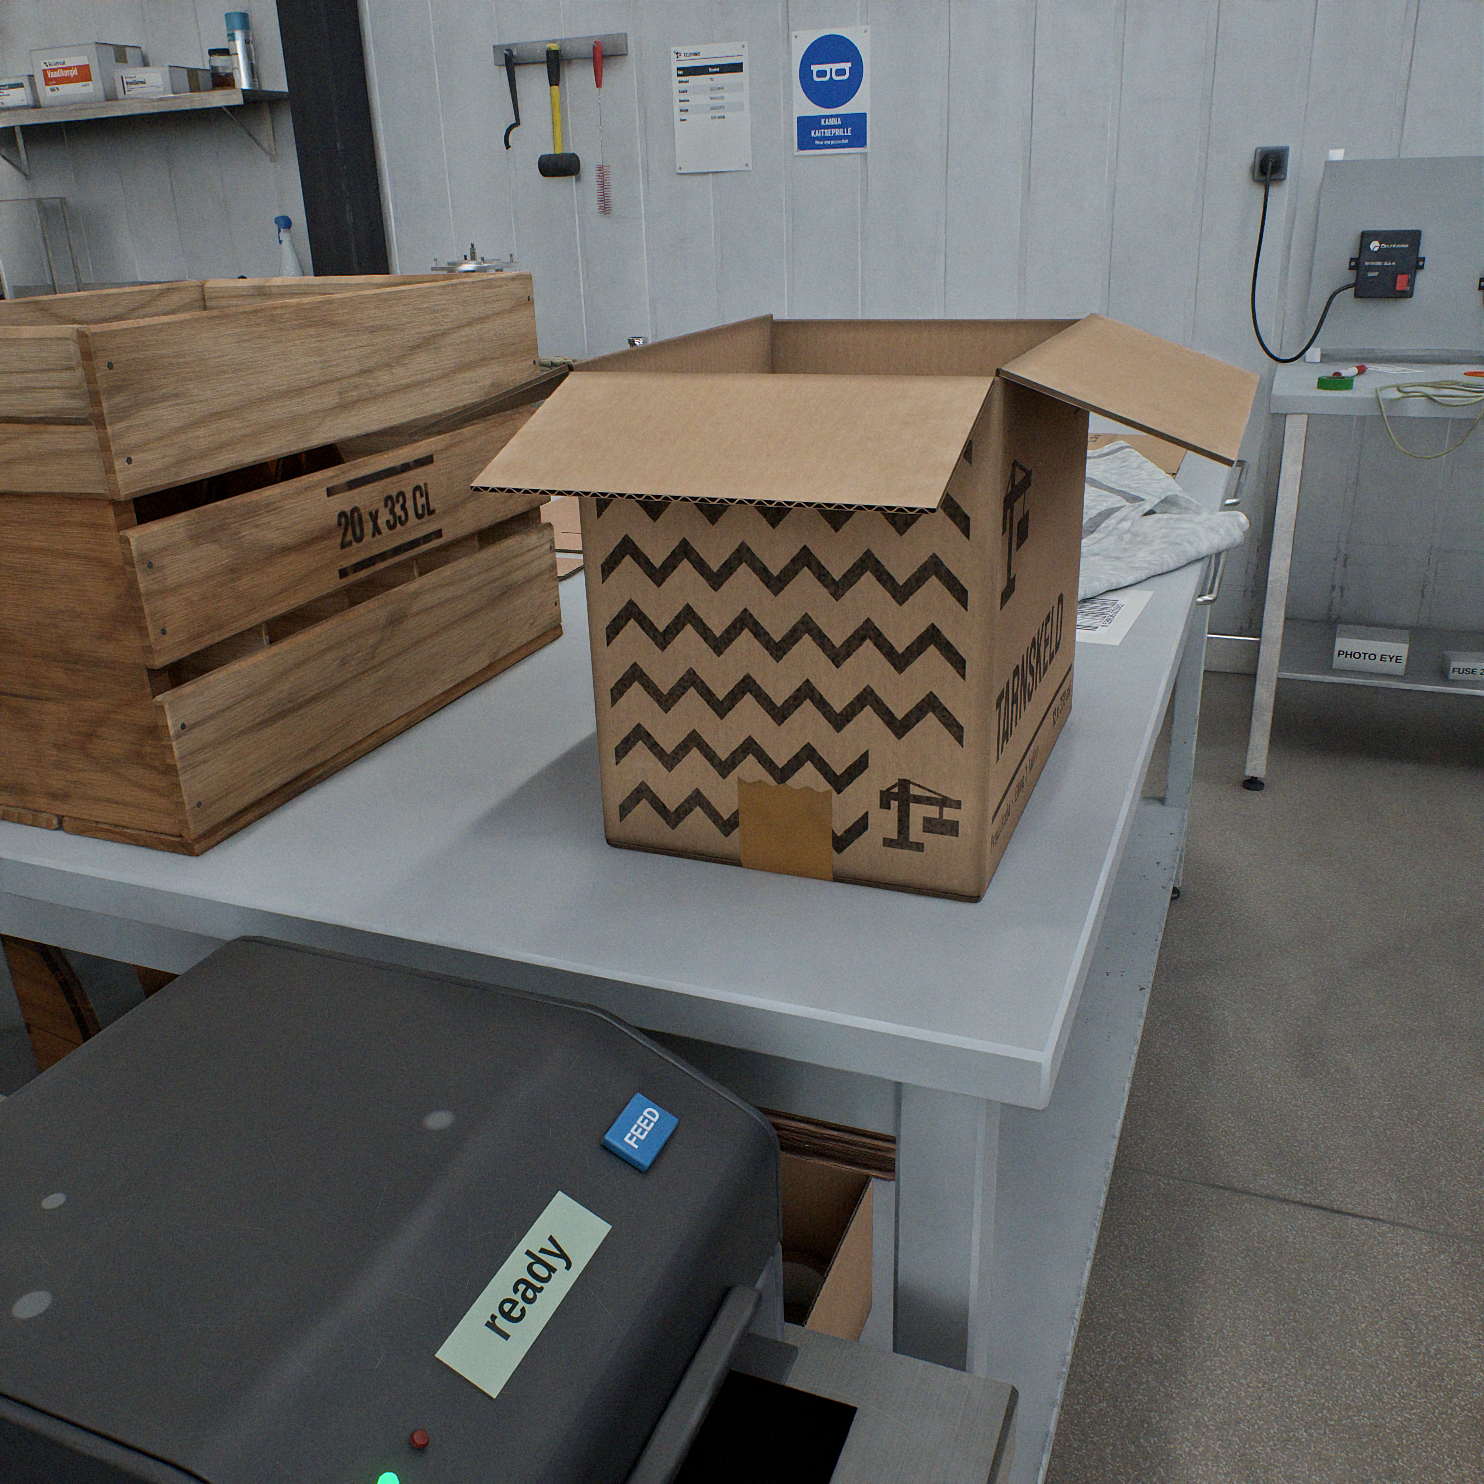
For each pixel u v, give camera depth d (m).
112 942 0.774
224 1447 0.324
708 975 0.580
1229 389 0.659
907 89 3.180
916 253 3.312
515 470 0.542
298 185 3.896
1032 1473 1.096
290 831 0.730
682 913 0.631
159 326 0.638
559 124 3.476
